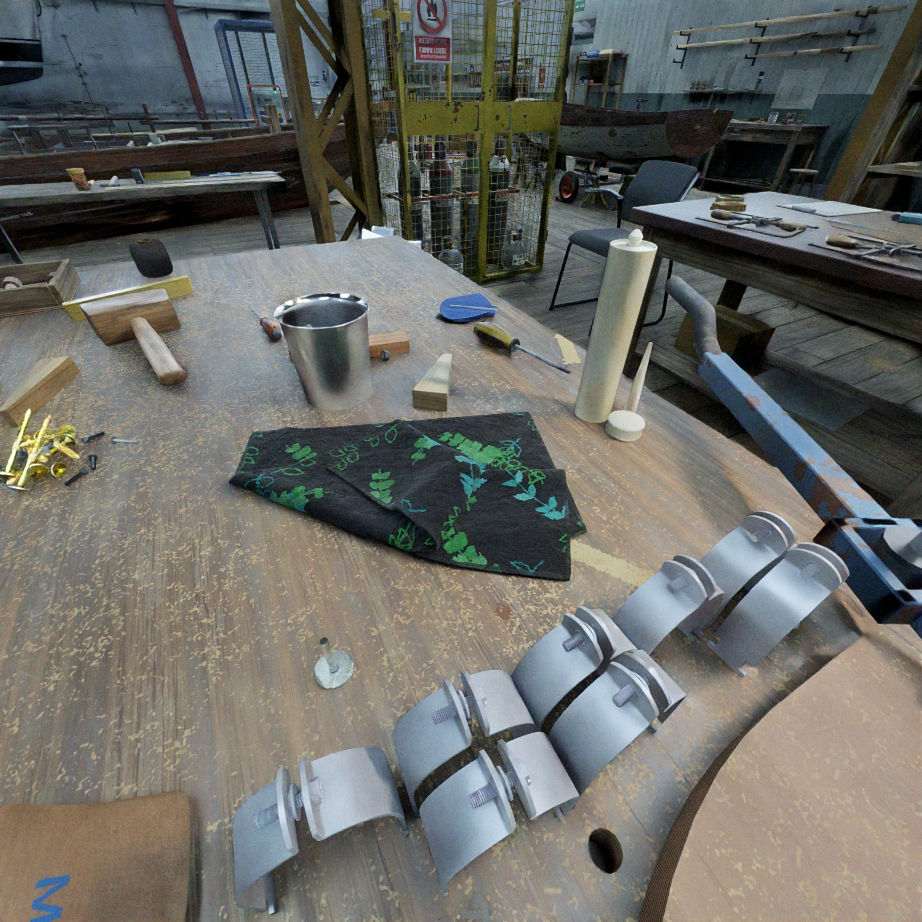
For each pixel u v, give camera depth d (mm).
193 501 477
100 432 565
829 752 261
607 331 513
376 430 573
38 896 210
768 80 6188
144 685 329
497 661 345
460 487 450
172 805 266
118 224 4509
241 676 335
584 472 518
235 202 5117
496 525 437
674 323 2888
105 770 288
